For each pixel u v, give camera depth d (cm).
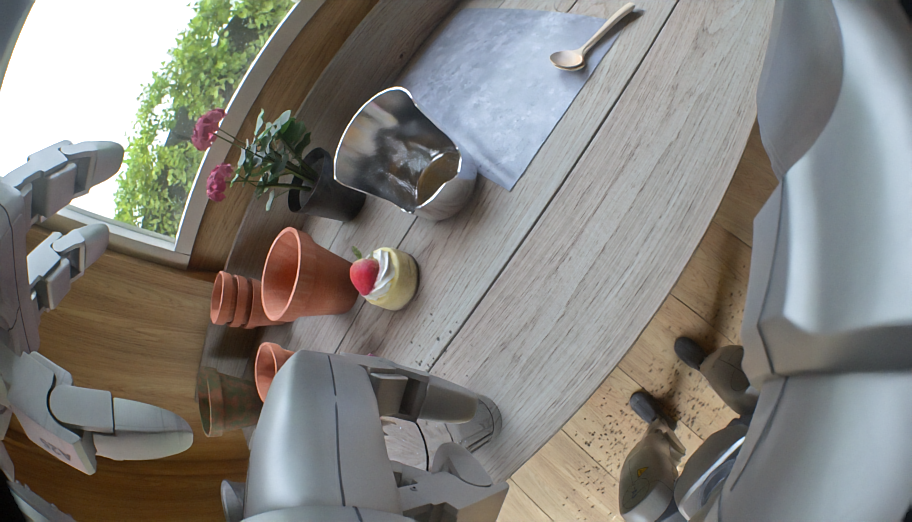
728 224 84.5
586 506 88.4
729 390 31.3
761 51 19.3
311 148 53.0
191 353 60.0
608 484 87.1
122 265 35.8
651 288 24.6
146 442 5.3
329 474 5.5
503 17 42.8
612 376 97.9
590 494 89.3
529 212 33.0
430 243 39.7
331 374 9.3
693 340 85.0
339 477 5.5
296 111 51.9
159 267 43.3
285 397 7.0
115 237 33.9
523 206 33.5
